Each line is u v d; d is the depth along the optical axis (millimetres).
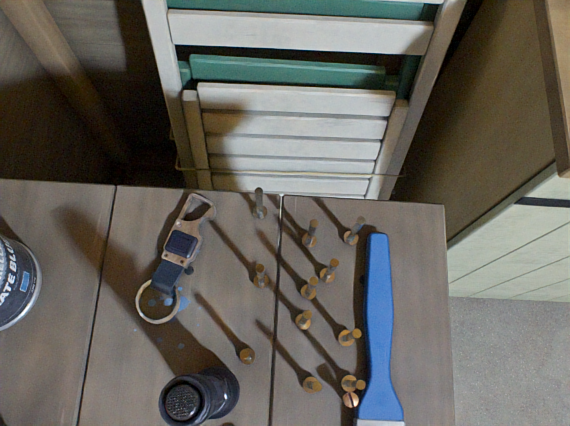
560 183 511
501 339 1262
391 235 396
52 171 971
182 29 668
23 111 847
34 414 344
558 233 677
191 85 788
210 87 733
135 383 353
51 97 947
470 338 1259
